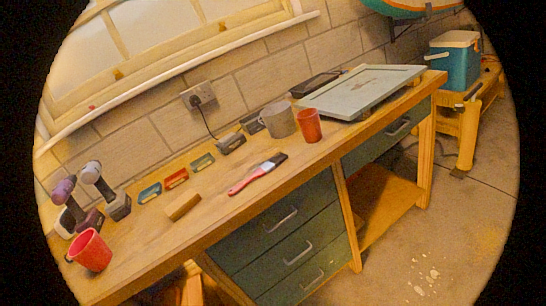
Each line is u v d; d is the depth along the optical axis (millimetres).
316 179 713
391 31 1417
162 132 979
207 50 1023
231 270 676
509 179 1167
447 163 1509
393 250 1165
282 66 1145
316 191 733
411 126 879
